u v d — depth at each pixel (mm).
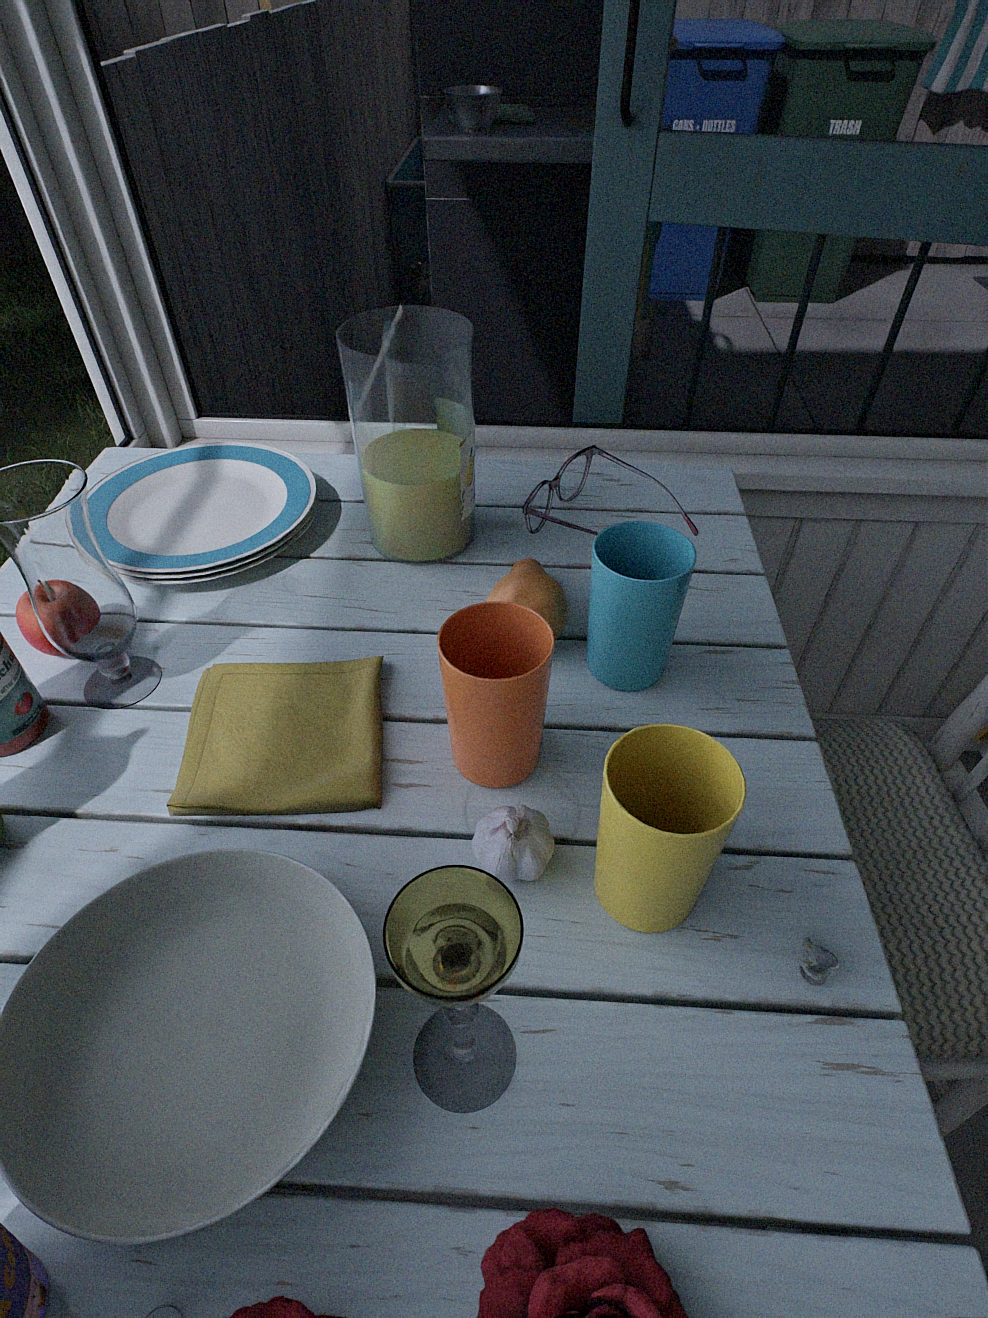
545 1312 300
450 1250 341
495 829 455
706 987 426
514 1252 323
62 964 410
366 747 539
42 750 550
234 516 733
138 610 662
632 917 438
